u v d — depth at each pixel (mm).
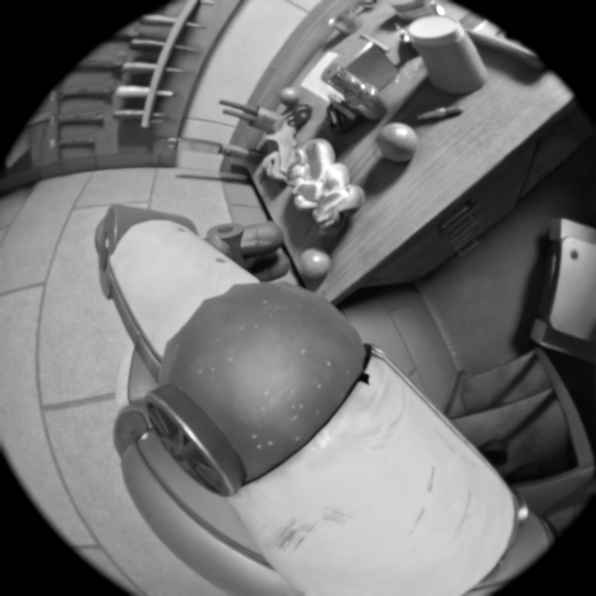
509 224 583
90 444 118
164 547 83
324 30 163
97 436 133
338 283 383
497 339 725
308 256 352
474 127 128
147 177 395
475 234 445
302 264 361
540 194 395
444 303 950
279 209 494
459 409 733
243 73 273
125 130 234
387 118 218
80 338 177
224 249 101
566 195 272
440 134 170
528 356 512
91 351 185
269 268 147
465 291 845
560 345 366
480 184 170
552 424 229
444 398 686
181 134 382
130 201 333
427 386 646
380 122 231
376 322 643
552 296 362
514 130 86
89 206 247
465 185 175
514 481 257
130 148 295
